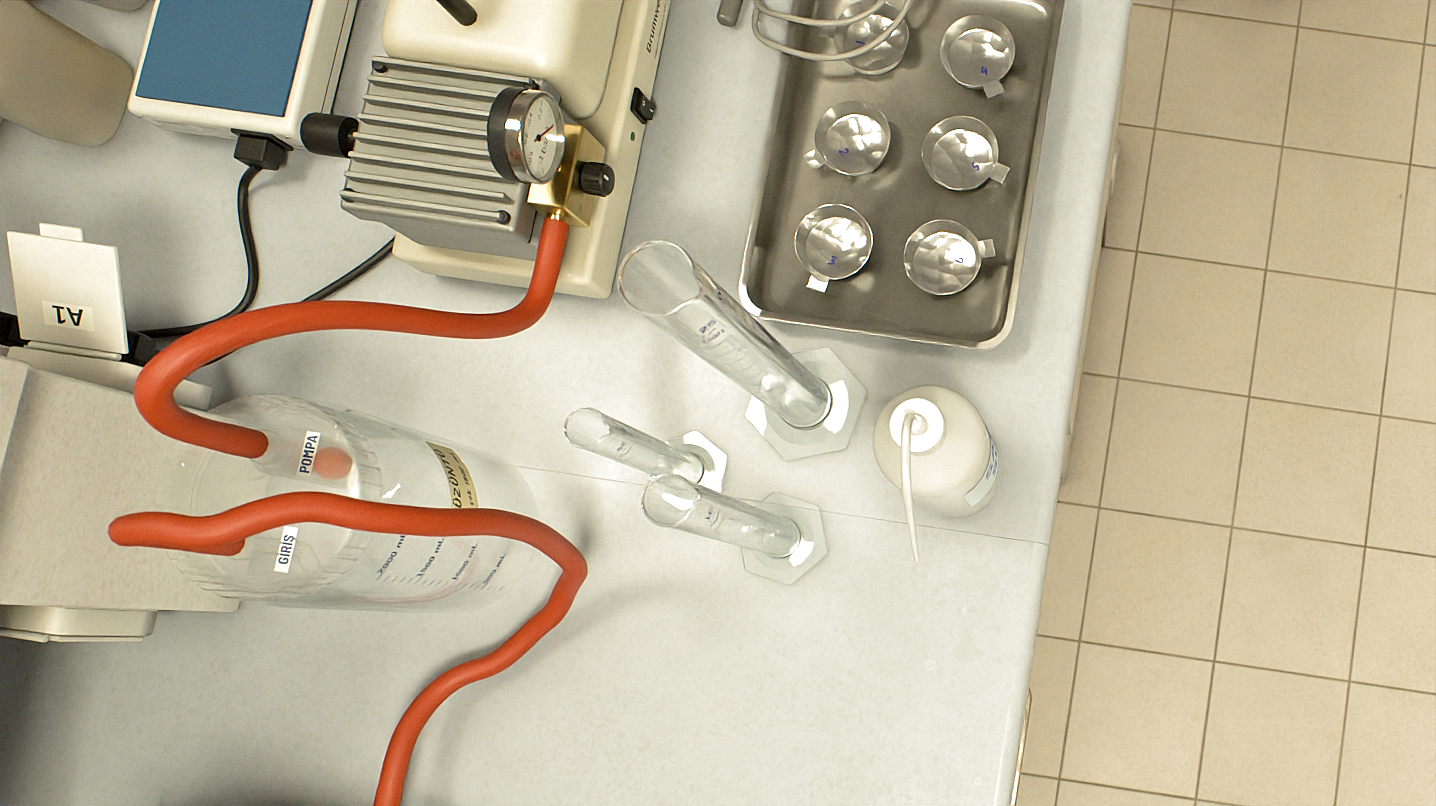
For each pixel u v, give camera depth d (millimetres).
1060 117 976
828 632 921
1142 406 1849
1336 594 1812
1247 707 1790
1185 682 1795
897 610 924
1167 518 1827
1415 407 1849
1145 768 1779
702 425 942
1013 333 952
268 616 923
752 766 908
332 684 916
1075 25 986
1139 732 1785
